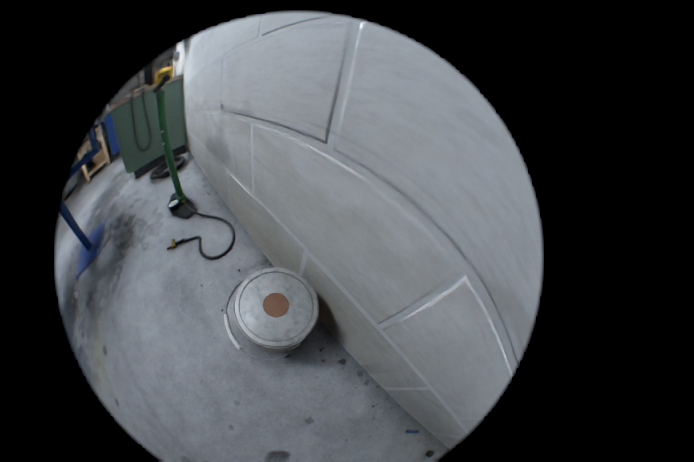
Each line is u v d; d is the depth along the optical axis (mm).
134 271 464
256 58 142
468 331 120
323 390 366
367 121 126
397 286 204
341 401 347
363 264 240
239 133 327
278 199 338
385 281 219
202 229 607
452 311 140
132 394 213
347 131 151
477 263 98
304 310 323
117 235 536
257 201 427
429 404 213
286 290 342
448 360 155
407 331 218
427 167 108
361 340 345
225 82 241
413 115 87
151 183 778
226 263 542
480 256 93
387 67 65
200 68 274
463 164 76
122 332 327
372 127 127
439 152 89
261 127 256
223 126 372
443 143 81
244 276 525
